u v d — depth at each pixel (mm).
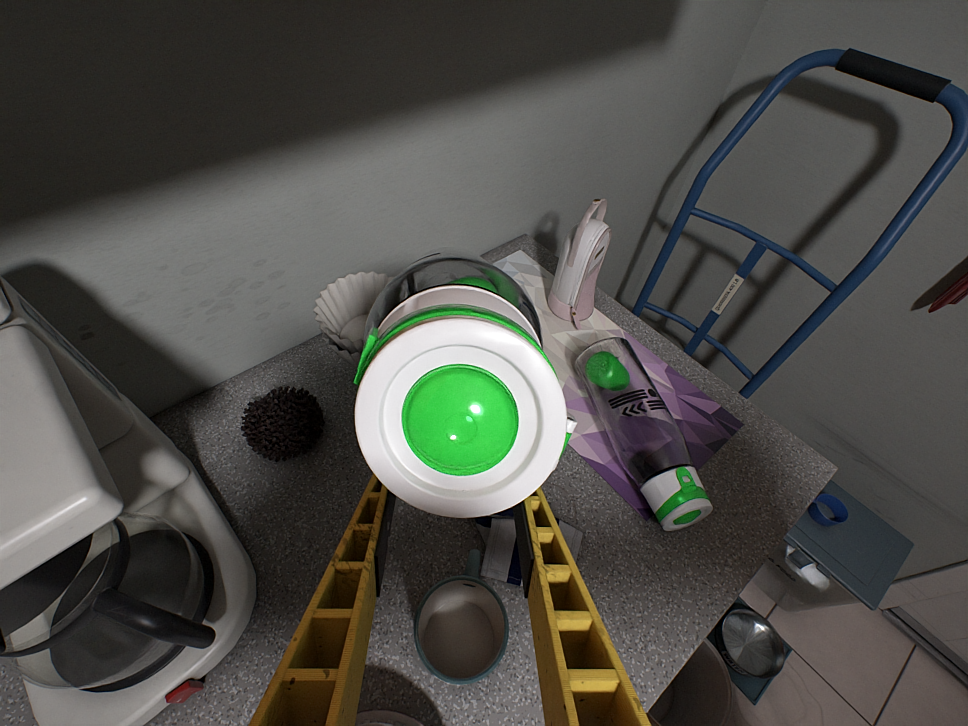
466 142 642
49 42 332
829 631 1306
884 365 1042
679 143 1045
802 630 1304
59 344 344
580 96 730
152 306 508
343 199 575
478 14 529
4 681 426
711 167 890
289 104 462
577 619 109
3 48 320
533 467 128
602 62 712
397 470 129
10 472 232
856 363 1086
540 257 836
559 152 789
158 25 363
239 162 468
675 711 1143
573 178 867
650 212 1190
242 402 620
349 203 585
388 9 464
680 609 492
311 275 621
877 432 1125
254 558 501
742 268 965
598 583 503
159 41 369
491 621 459
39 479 231
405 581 495
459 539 524
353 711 102
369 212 614
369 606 119
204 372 612
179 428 591
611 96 780
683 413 643
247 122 449
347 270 656
